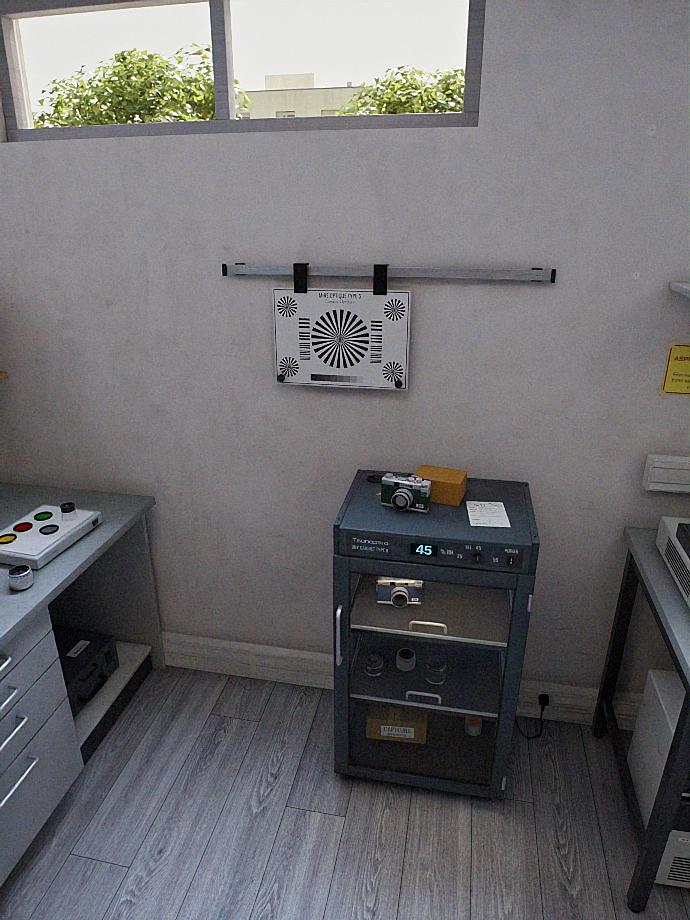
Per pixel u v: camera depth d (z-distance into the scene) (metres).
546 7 1.511
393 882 1.703
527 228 1.709
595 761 2.079
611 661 2.043
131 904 1.643
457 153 1.674
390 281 1.836
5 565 1.792
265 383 2.036
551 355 1.822
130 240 1.948
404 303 1.807
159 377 2.105
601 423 1.866
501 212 1.707
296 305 1.873
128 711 2.298
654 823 1.490
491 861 1.757
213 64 1.775
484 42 1.566
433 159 1.692
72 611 2.489
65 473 2.333
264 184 1.805
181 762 2.084
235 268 1.884
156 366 2.092
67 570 1.768
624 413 1.841
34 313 2.110
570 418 1.879
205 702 2.343
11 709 1.588
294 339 1.913
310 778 2.026
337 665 1.825
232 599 2.395
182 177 1.844
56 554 1.829
